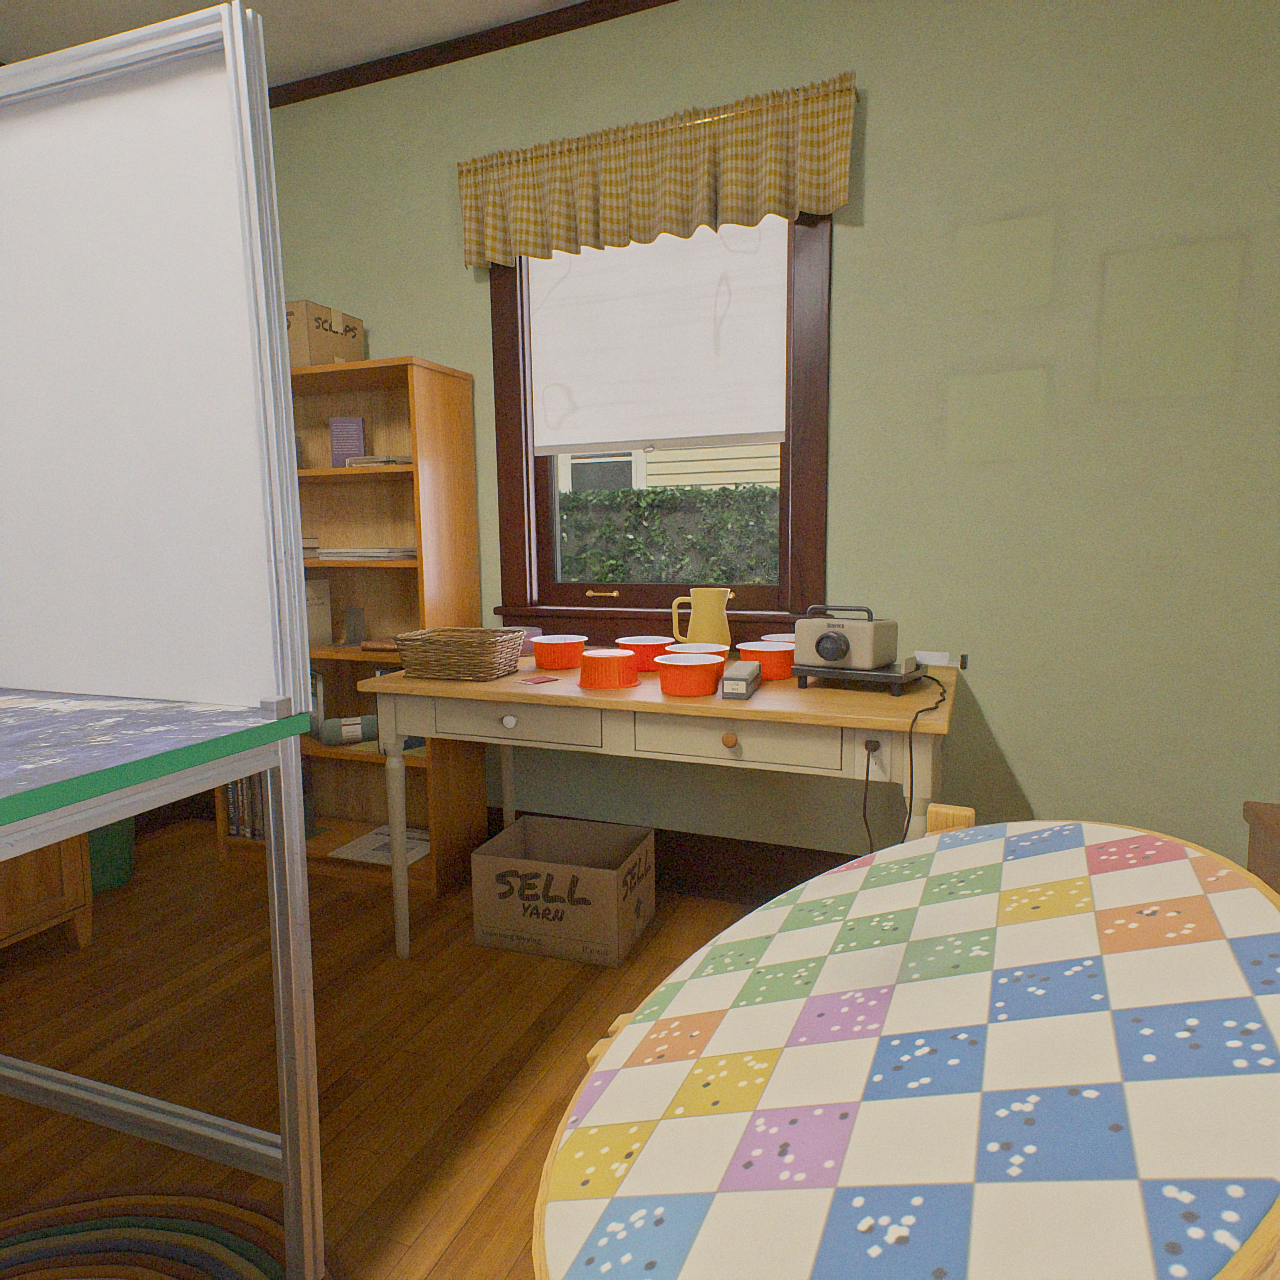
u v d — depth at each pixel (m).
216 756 1.038
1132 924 0.525
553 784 2.740
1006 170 2.052
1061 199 2.015
